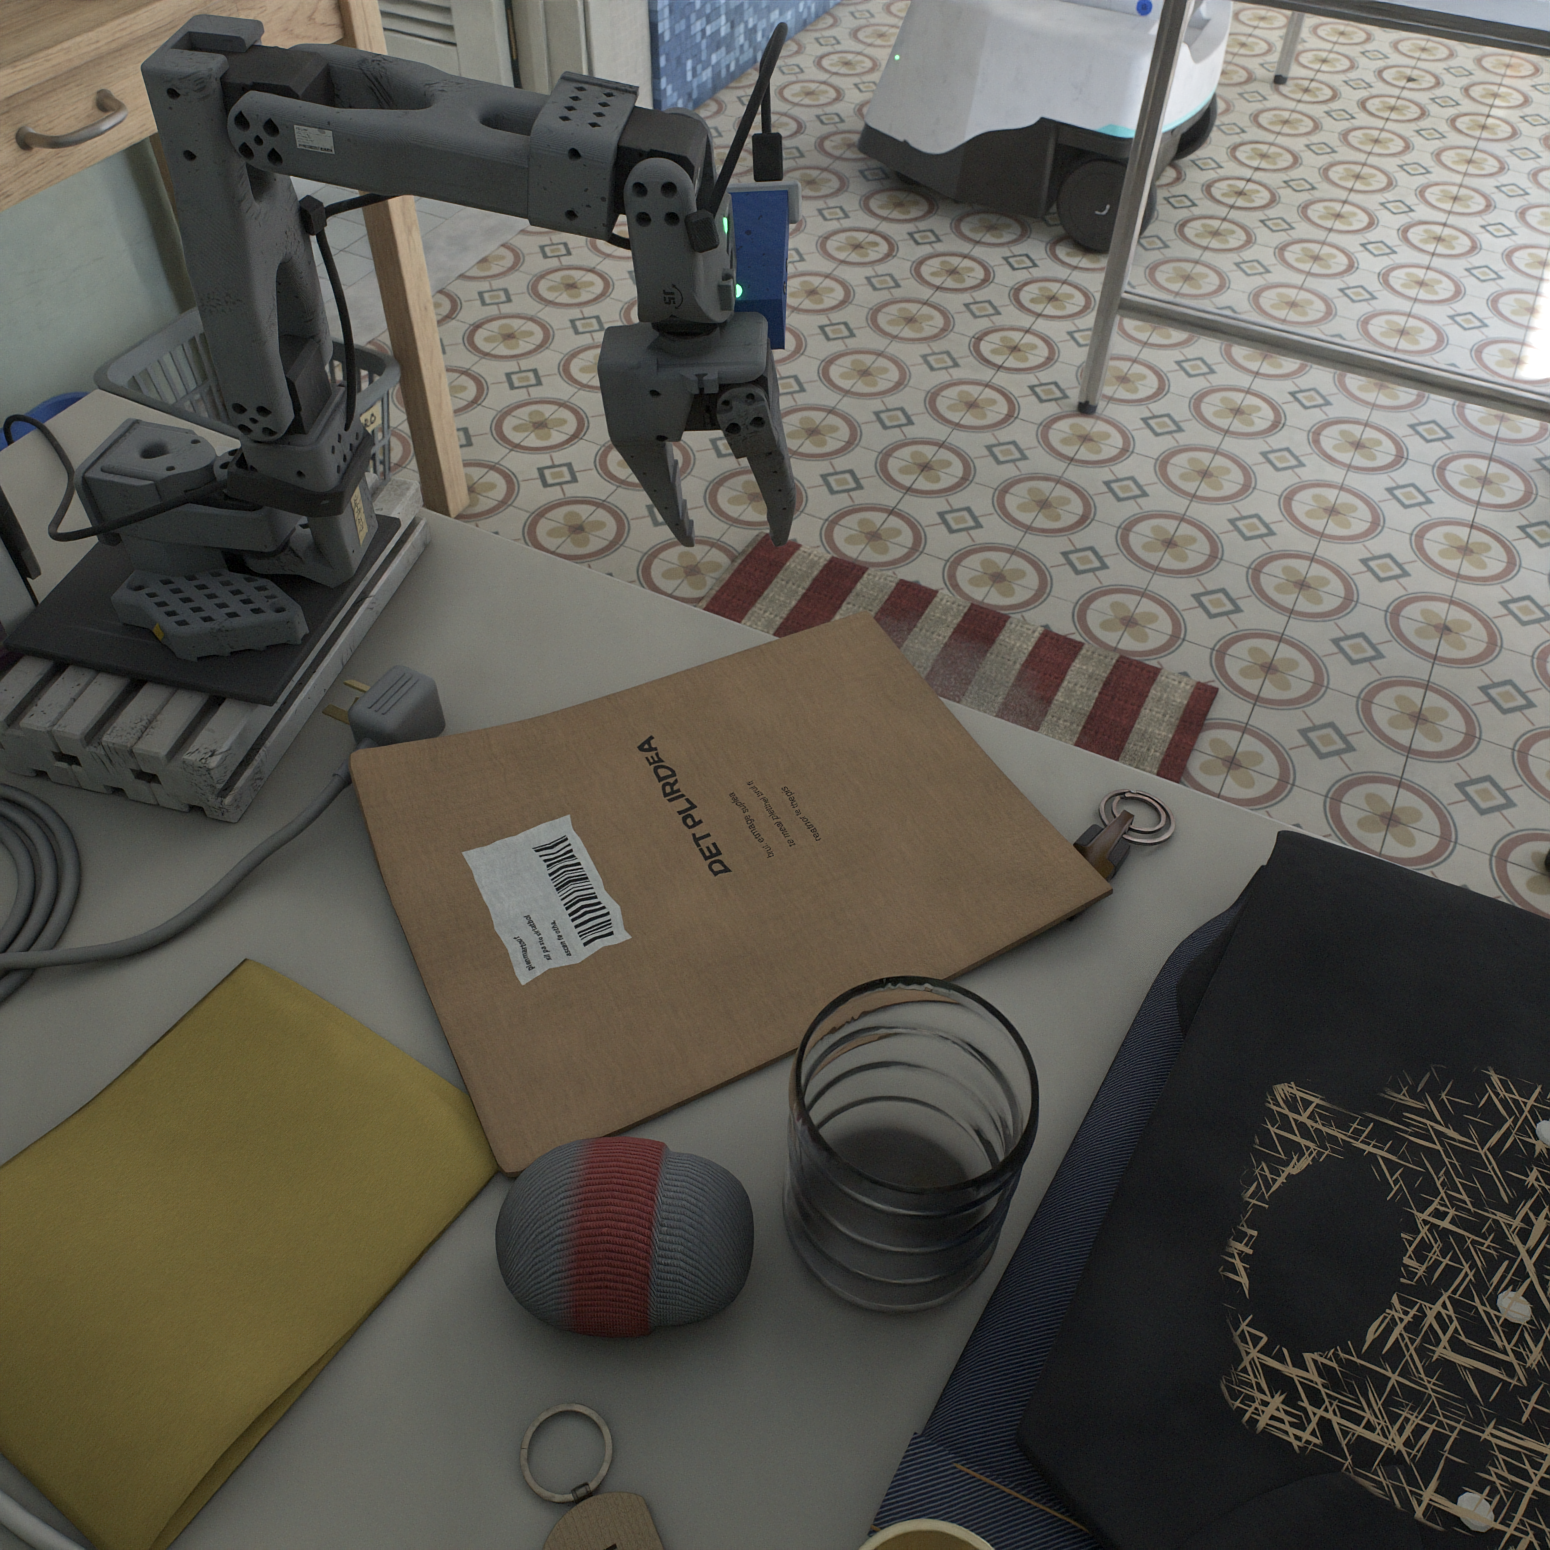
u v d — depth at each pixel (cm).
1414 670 186.1
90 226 179.5
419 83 47.4
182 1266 46.9
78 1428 43.1
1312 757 174.9
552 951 56.7
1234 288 254.4
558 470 212.7
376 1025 54.7
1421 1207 44.6
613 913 58.0
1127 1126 50.0
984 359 236.4
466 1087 52.3
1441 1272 43.2
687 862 59.9
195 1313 45.6
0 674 67.5
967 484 212.3
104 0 126.8
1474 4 163.6
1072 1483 39.4
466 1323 46.9
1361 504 210.8
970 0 246.7
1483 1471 39.6
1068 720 177.8
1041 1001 56.0
